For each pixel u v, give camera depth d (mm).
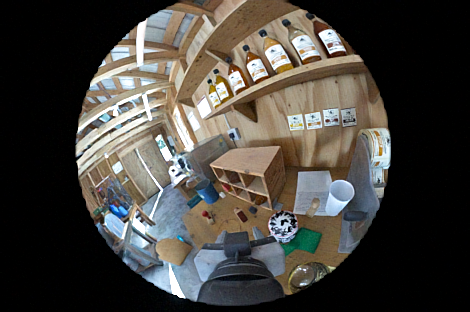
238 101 361
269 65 304
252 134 589
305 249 111
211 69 499
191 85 605
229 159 427
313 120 308
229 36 233
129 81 755
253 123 516
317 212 193
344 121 200
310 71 134
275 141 501
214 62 428
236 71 307
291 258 110
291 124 393
